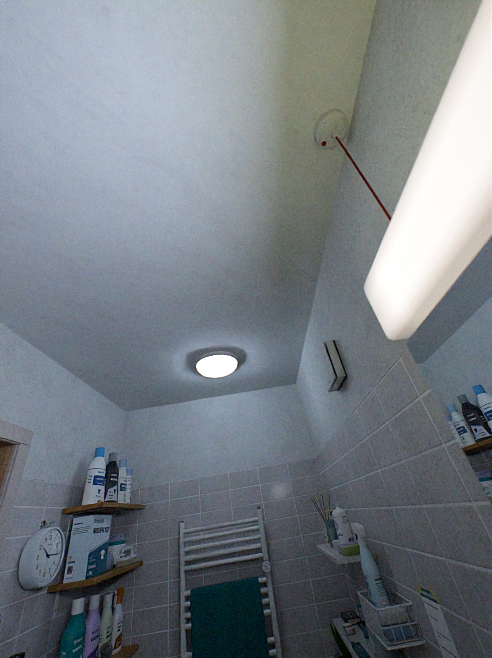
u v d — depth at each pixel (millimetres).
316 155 795
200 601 1479
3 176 726
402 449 731
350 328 954
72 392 1576
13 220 825
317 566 1614
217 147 742
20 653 965
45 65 571
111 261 997
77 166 732
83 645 1168
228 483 1875
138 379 1779
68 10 517
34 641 1096
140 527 1774
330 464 1516
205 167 779
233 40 580
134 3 521
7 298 1070
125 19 536
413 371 630
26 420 1227
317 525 1719
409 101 514
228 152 756
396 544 856
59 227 863
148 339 1429
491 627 513
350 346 979
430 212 277
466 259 267
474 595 545
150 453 2015
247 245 1024
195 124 692
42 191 770
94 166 737
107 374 1669
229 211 901
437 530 633
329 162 817
